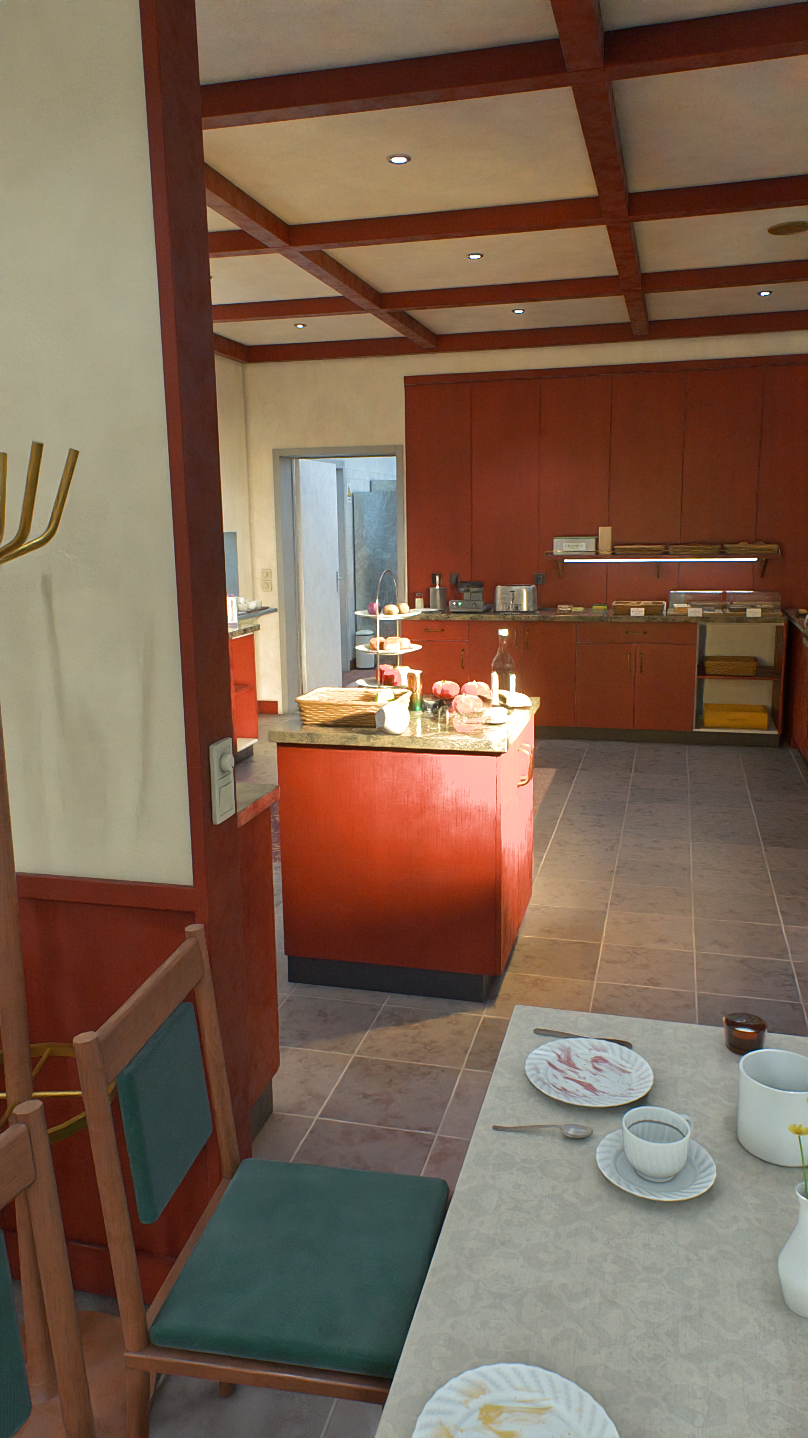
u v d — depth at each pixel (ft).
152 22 5.396
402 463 25.790
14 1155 3.927
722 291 20.645
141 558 6.037
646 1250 3.912
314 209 14.731
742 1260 3.860
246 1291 4.975
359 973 11.495
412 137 12.036
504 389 24.867
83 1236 7.093
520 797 12.052
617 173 12.526
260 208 14.438
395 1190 5.683
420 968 11.293
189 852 6.326
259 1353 4.680
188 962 5.581
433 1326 3.564
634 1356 3.434
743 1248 3.921
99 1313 6.851
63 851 6.557
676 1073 5.123
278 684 27.816
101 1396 6.160
